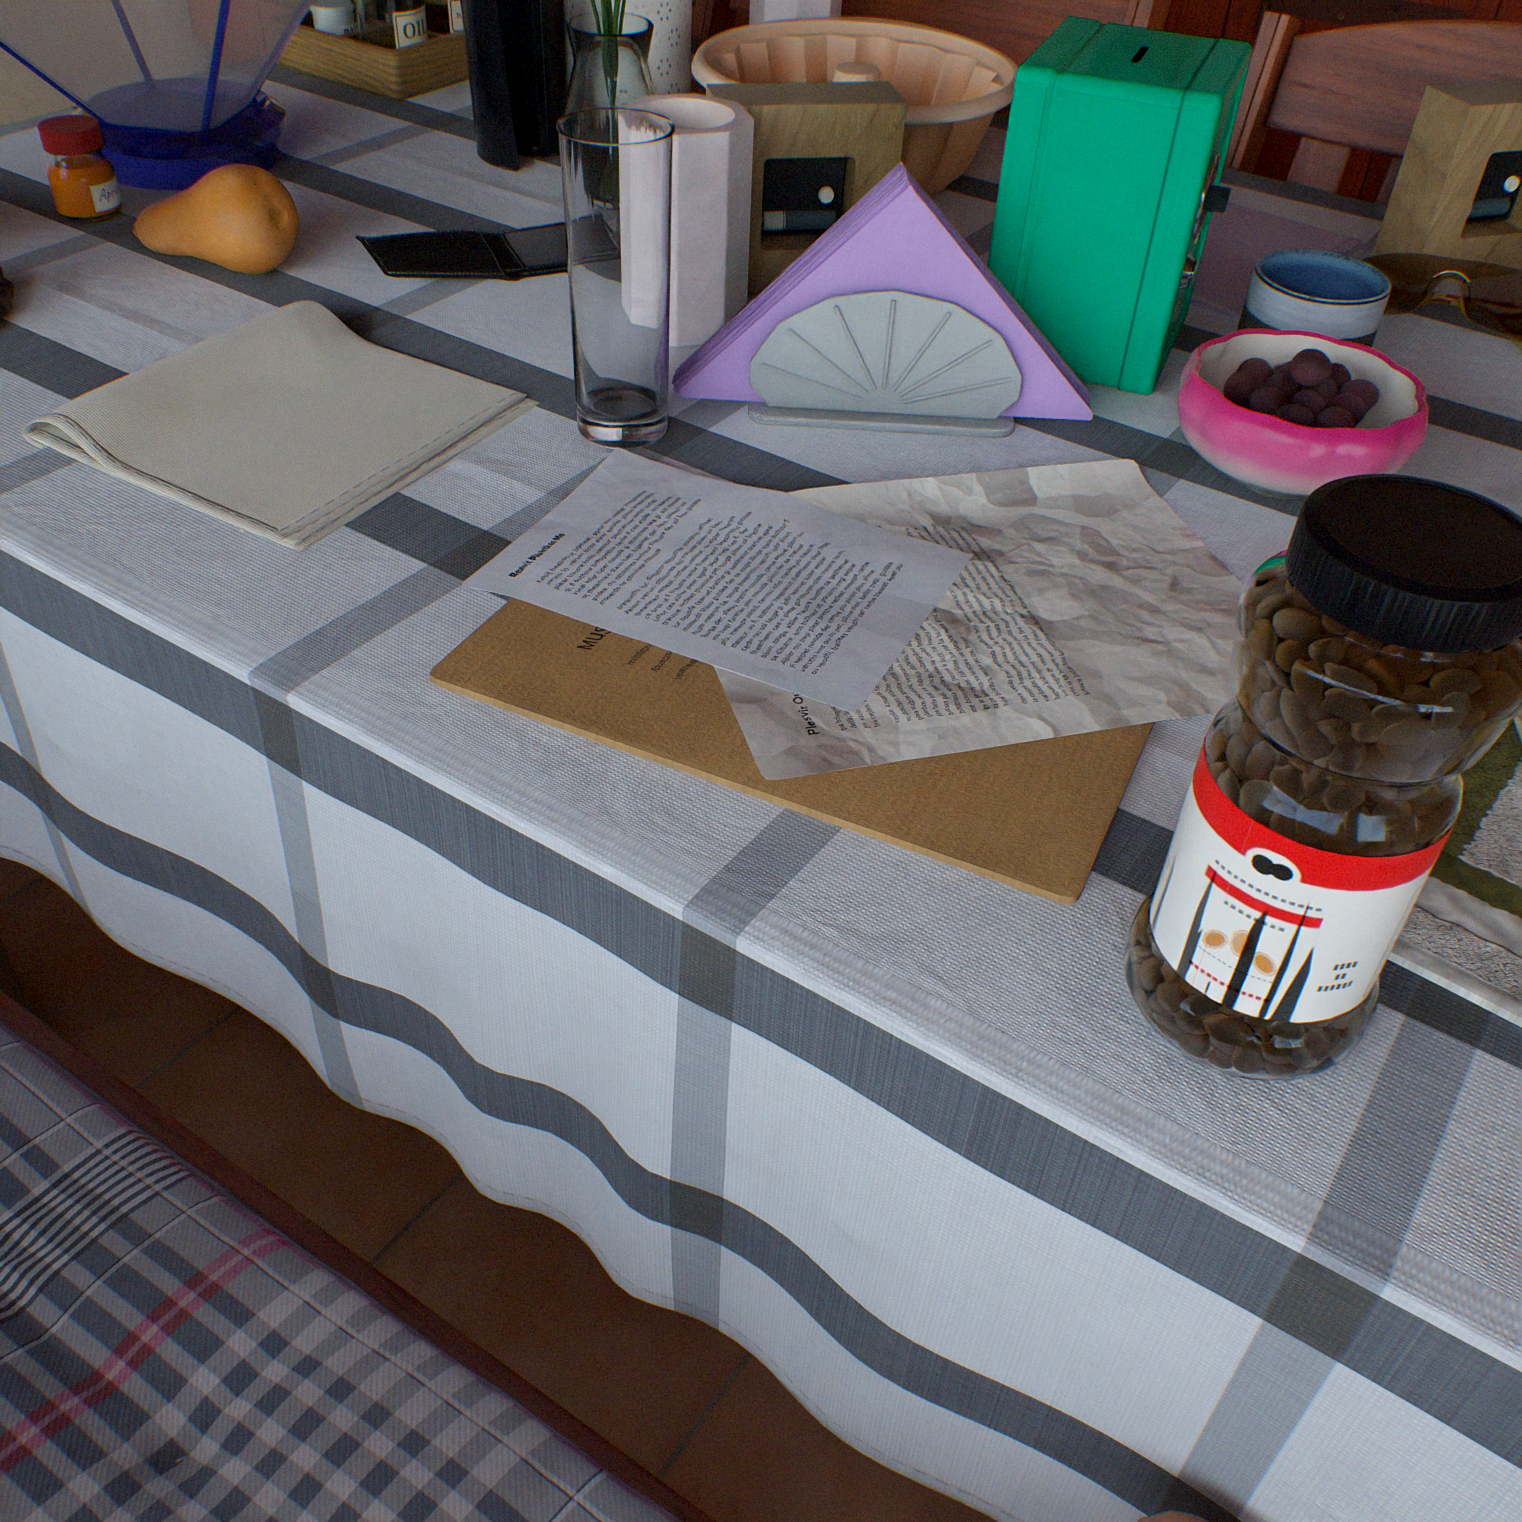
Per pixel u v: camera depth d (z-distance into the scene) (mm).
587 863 564
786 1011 541
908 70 1173
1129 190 809
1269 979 458
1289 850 426
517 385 860
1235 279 1018
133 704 723
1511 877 570
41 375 844
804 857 566
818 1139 575
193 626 663
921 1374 610
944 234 776
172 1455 705
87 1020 1470
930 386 827
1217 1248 473
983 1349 578
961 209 1109
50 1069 866
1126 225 821
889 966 525
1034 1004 514
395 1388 715
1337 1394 478
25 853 940
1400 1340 447
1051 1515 633
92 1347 734
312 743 640
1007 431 833
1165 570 733
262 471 766
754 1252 659
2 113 1723
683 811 583
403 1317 795
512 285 968
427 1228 1309
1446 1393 448
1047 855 568
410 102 1249
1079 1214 503
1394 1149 475
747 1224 649
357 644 658
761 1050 565
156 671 691
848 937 535
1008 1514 654
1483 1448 450
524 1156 738
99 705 743
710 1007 567
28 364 854
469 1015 681
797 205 953
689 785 596
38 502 738
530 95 1185
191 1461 703
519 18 1146
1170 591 717
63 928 1561
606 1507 686
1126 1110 482
